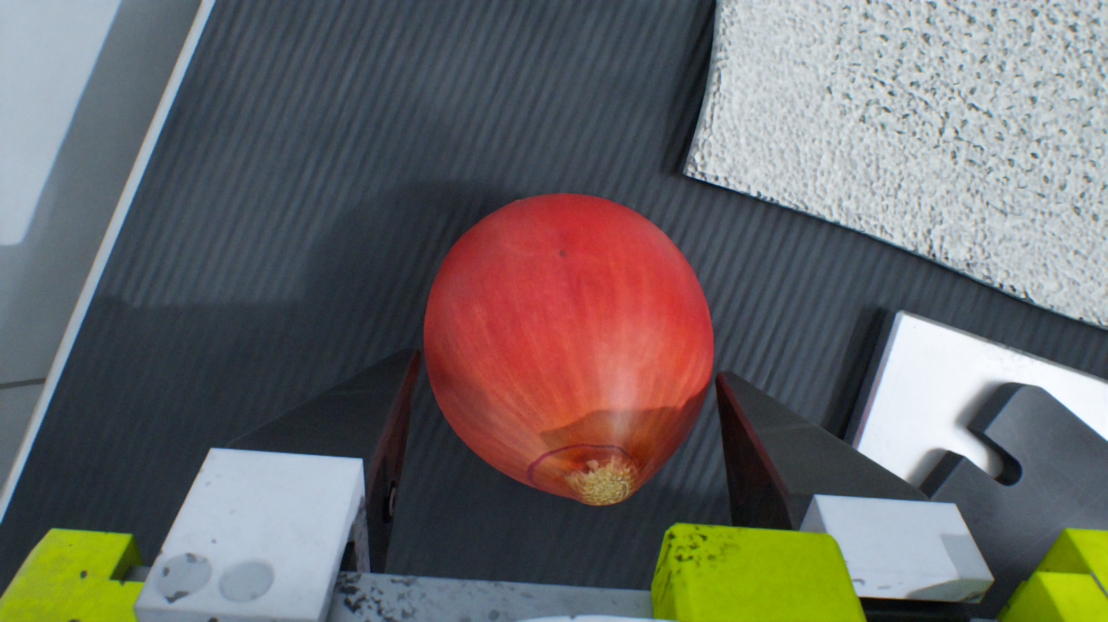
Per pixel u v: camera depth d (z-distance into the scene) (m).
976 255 0.230
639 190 0.235
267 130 0.234
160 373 0.234
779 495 0.137
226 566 0.101
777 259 0.235
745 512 0.155
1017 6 0.231
